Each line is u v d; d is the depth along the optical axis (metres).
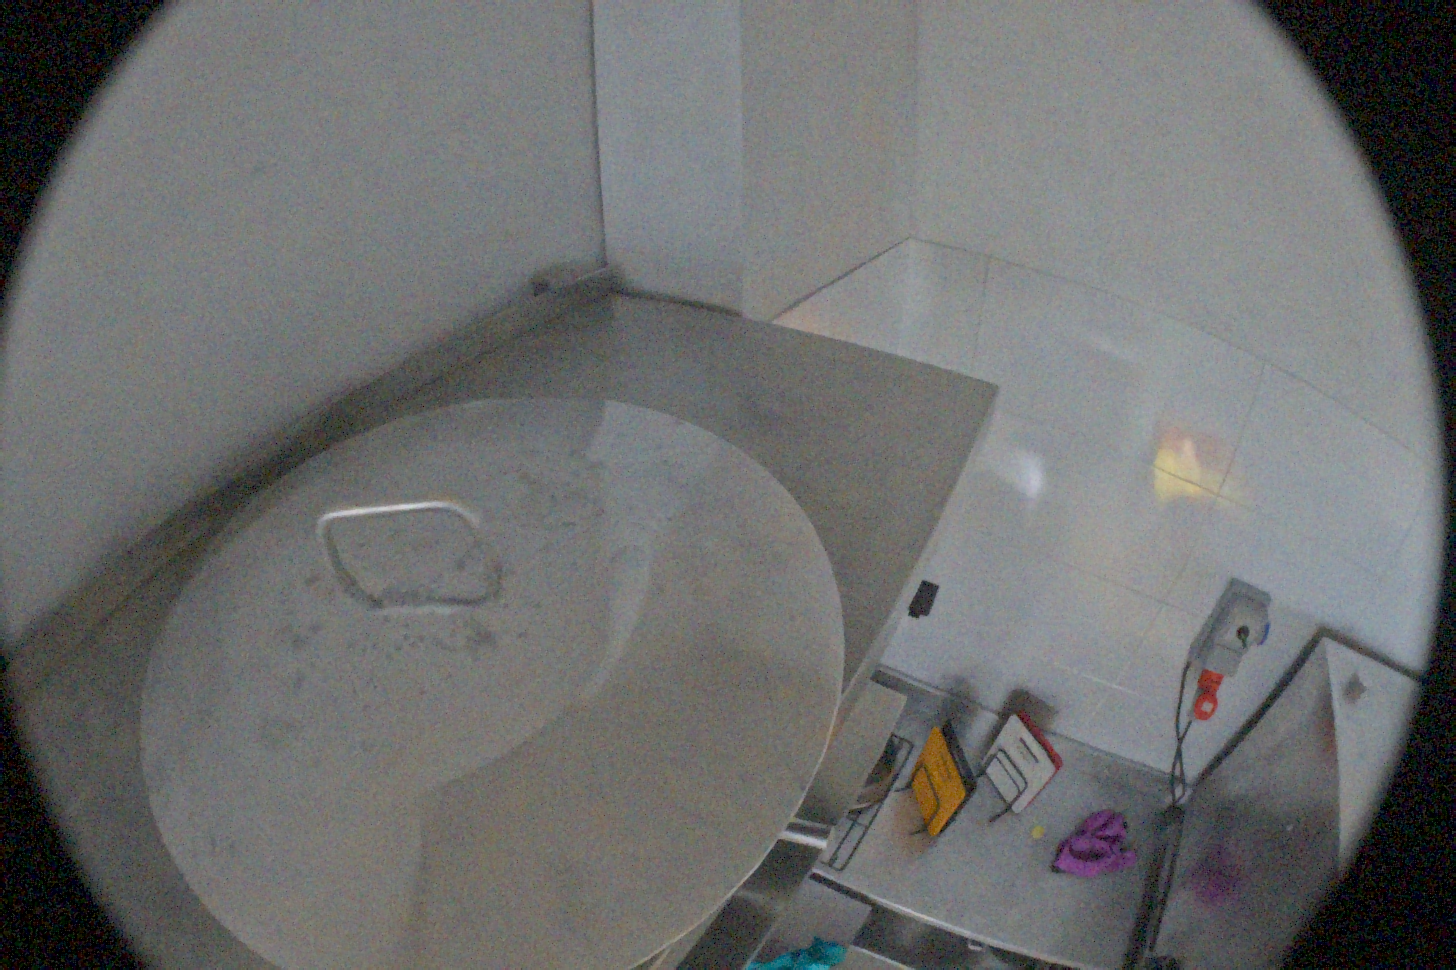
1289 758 0.711
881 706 0.719
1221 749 1.099
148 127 0.198
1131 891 1.061
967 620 1.443
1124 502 1.046
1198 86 0.545
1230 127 0.547
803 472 0.372
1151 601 1.097
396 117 0.391
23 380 0.172
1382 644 0.648
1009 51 0.733
